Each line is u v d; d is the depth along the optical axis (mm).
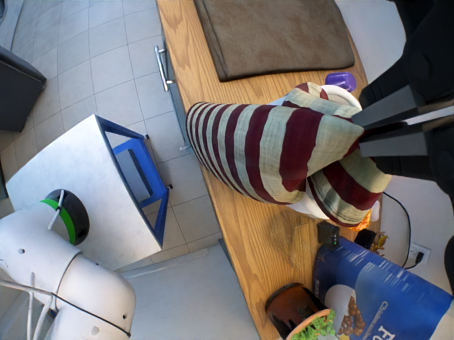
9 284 72
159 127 1147
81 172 362
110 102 1041
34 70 681
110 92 1031
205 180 348
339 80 218
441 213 264
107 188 384
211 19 285
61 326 117
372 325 209
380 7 247
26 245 154
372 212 443
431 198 305
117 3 912
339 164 97
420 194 348
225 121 143
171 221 1233
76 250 230
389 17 242
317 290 432
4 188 787
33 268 145
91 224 379
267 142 94
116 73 1022
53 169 339
